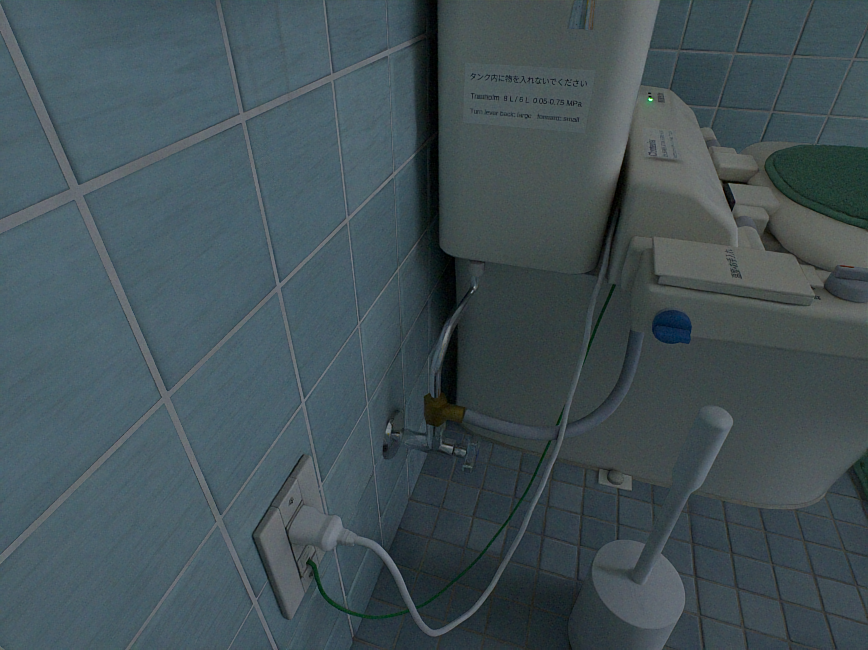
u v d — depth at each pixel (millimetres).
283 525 359
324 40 312
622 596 515
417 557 695
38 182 164
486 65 440
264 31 257
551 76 431
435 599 650
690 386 640
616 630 515
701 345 571
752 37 966
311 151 321
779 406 621
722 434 379
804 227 505
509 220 519
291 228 314
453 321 530
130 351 212
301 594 412
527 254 535
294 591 398
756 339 406
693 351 584
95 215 187
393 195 472
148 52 195
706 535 722
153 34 195
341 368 428
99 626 222
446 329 524
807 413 617
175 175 218
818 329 386
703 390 639
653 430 723
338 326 407
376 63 389
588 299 566
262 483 336
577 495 773
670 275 400
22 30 152
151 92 199
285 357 336
